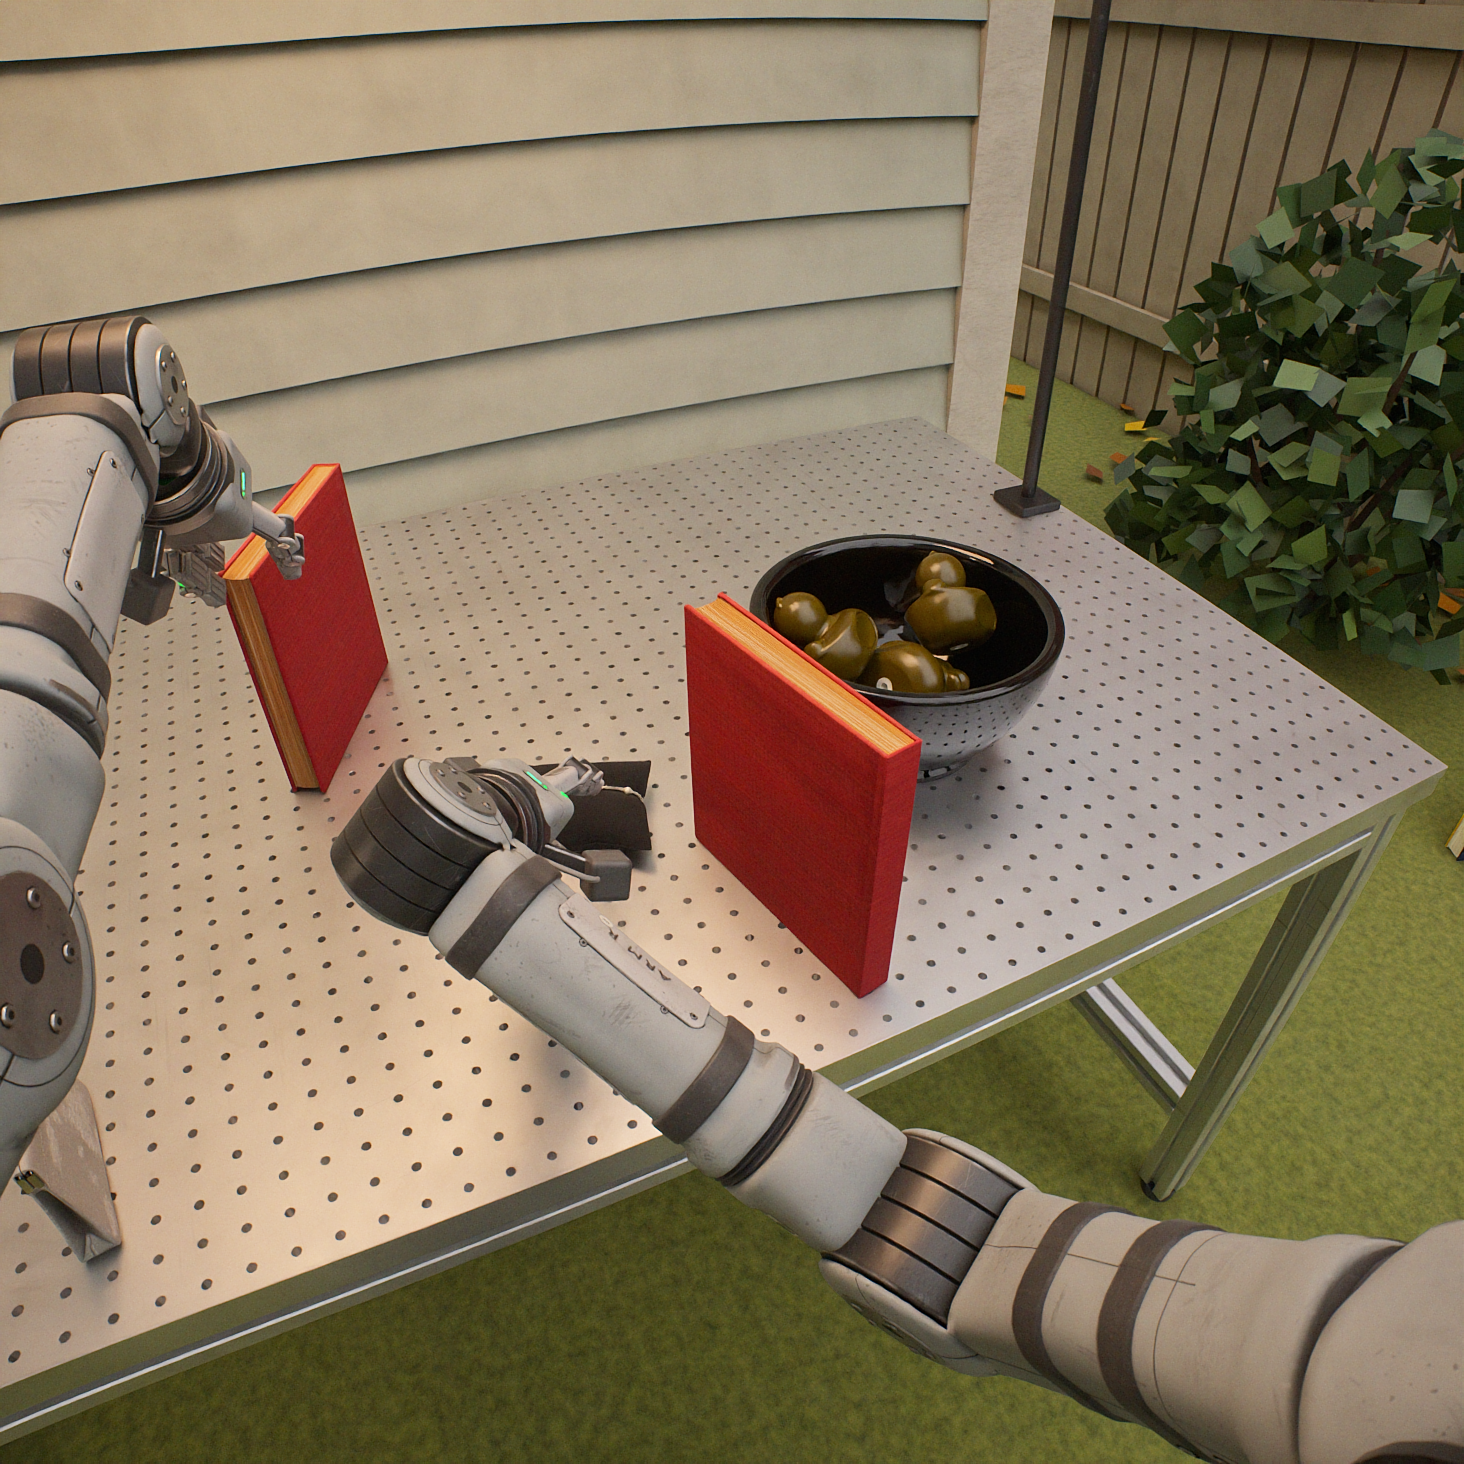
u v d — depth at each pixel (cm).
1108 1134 143.0
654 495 124.3
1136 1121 144.5
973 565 87.8
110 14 89.6
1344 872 91.1
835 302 146.1
